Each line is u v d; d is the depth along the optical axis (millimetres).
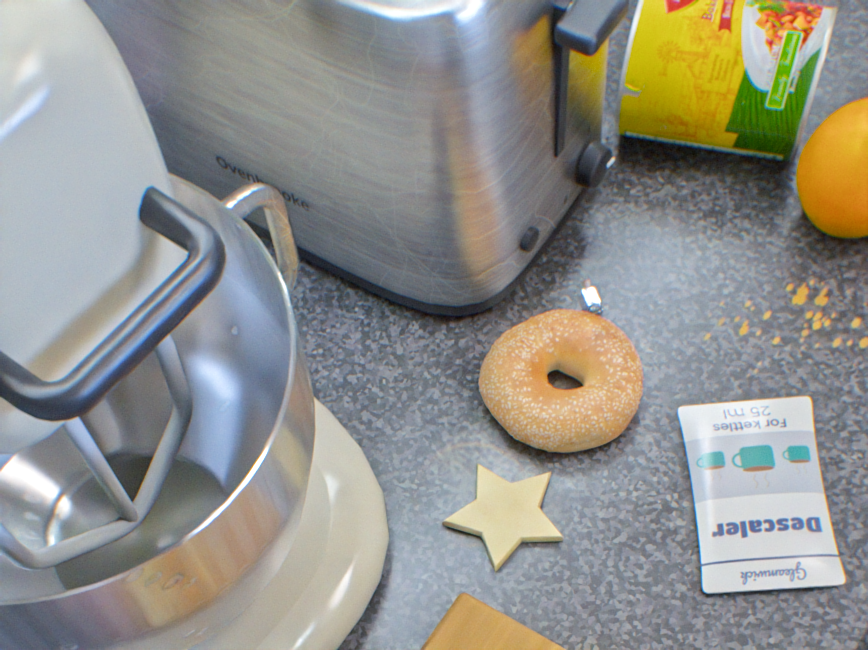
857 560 614
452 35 524
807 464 628
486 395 648
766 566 608
